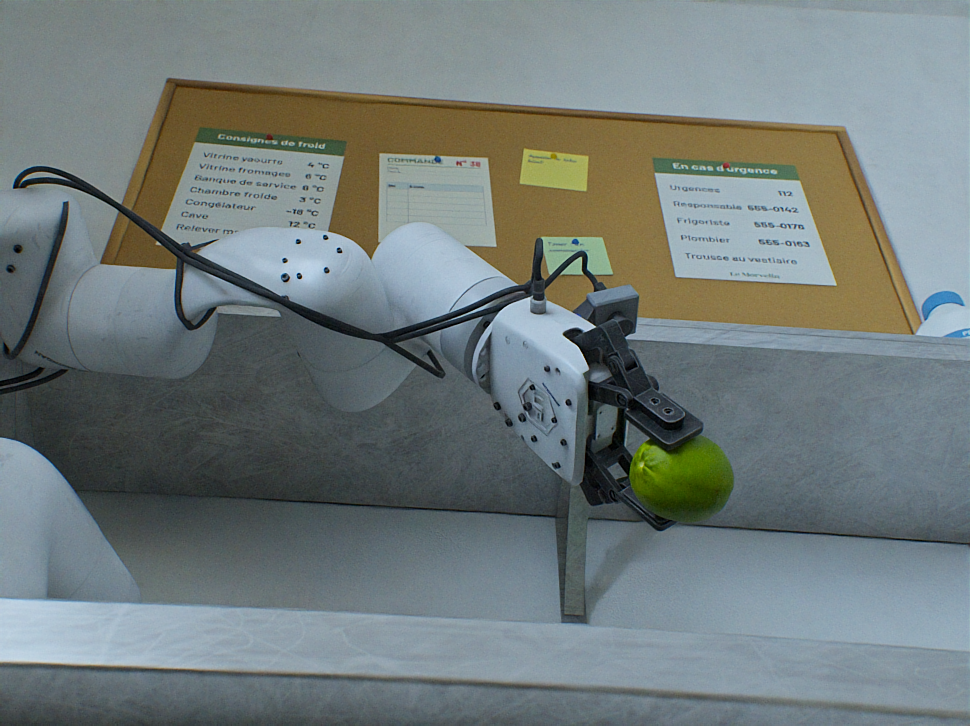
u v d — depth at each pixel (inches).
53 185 70.48
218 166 72.03
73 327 41.83
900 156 79.30
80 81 78.65
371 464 53.33
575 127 78.12
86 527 33.74
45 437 52.49
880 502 54.40
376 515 54.52
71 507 33.25
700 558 54.12
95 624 18.81
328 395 40.50
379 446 52.73
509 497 54.41
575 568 51.34
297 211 69.43
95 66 80.09
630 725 19.01
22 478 32.14
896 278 68.53
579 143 76.79
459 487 54.08
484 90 81.74
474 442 52.58
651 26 89.87
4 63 79.43
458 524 54.48
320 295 37.45
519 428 38.04
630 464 36.78
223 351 49.84
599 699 18.66
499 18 89.13
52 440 52.59
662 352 49.75
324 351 38.76
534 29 88.32
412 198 71.15
